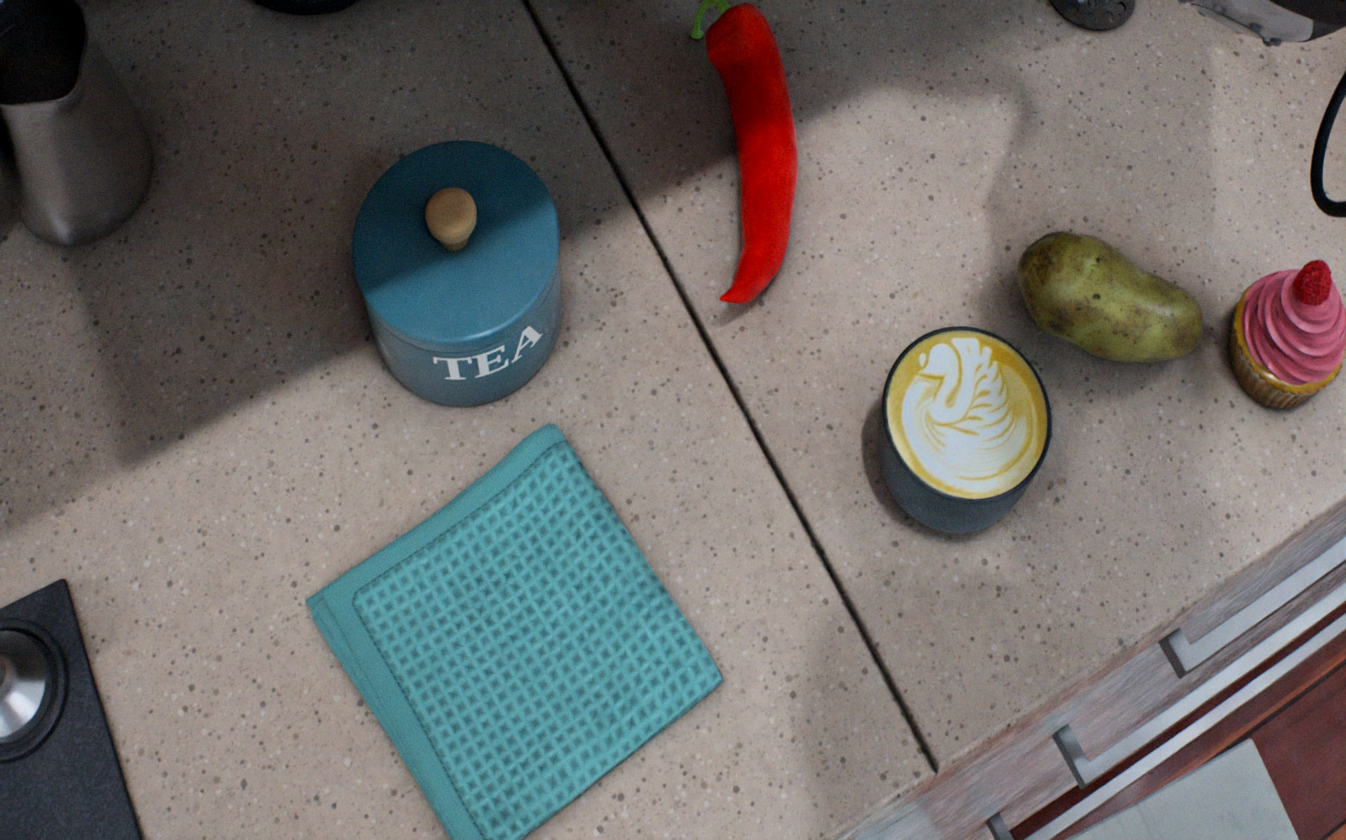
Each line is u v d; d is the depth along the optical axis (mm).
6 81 823
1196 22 936
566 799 730
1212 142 899
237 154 877
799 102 901
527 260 777
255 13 919
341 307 839
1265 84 919
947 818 1137
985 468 748
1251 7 569
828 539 793
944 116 900
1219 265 865
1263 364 805
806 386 827
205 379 820
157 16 917
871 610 778
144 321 833
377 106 892
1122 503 805
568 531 780
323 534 787
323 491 796
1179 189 885
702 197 873
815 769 745
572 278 850
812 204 873
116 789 725
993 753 997
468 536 780
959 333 777
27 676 732
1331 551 901
